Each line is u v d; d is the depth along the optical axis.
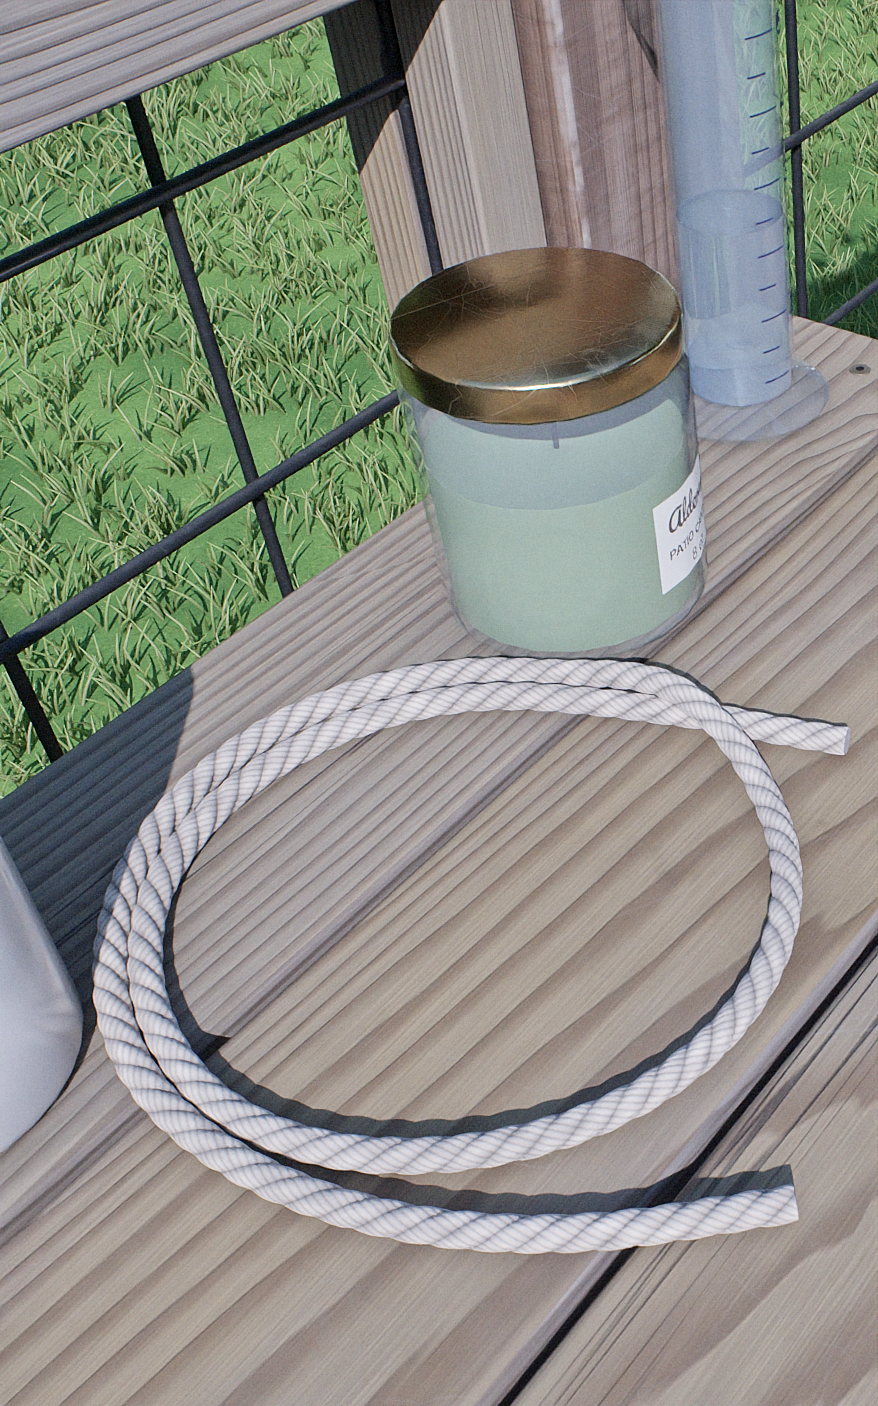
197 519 0.538
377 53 0.541
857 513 0.547
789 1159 0.368
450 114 0.540
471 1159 0.361
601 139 0.576
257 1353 0.336
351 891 0.428
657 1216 0.348
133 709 0.482
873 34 4.380
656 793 0.453
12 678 0.505
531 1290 0.345
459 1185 0.364
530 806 0.450
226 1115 0.369
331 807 0.451
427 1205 0.361
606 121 0.575
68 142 4.083
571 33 0.544
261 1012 0.401
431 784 0.457
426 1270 0.349
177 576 2.749
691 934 0.416
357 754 0.466
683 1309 0.342
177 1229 0.357
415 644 0.501
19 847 0.442
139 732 0.474
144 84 0.421
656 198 0.614
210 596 2.746
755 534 0.540
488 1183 0.364
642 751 0.465
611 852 0.437
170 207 0.490
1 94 0.390
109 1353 0.337
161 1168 0.368
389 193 0.578
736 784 0.455
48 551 2.804
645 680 0.466
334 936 0.424
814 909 0.421
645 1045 0.391
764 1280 0.346
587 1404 0.327
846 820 0.444
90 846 0.441
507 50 0.544
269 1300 0.345
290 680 0.490
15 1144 0.374
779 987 0.403
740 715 0.463
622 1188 0.363
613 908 0.422
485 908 0.423
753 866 0.432
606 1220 0.348
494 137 0.553
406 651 0.499
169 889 0.421
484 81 0.540
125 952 0.407
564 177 0.574
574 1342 0.337
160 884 0.420
